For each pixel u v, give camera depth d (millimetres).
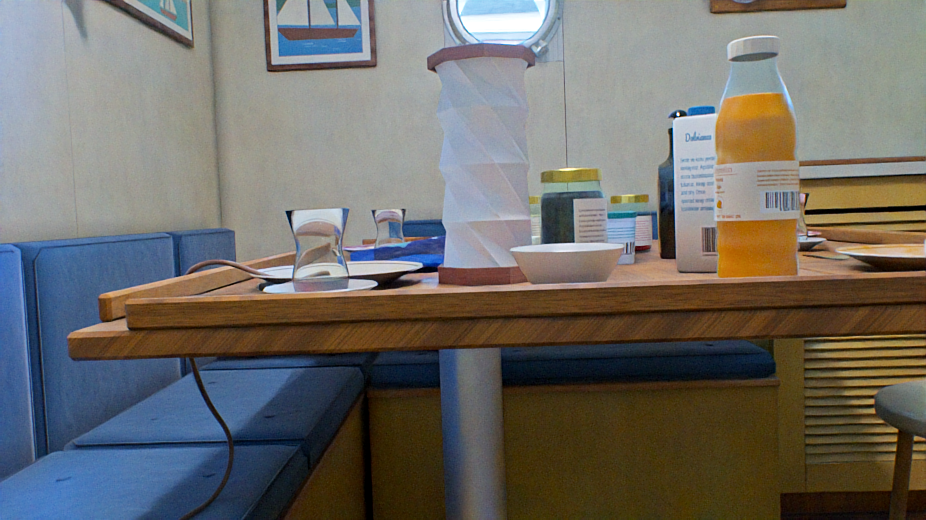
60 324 1197
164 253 1600
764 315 541
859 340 1736
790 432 1745
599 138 2137
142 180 1683
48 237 1309
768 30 2101
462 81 805
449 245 850
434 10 2133
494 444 792
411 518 1709
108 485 952
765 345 1778
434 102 2148
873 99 2101
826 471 1747
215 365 1722
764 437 1667
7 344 1063
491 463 790
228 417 1259
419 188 2165
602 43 2121
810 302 540
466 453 785
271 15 2138
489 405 787
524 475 1693
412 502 1706
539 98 2136
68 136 1385
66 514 859
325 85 2157
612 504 1689
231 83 2167
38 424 1156
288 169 2176
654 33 2114
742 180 636
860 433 1750
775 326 542
